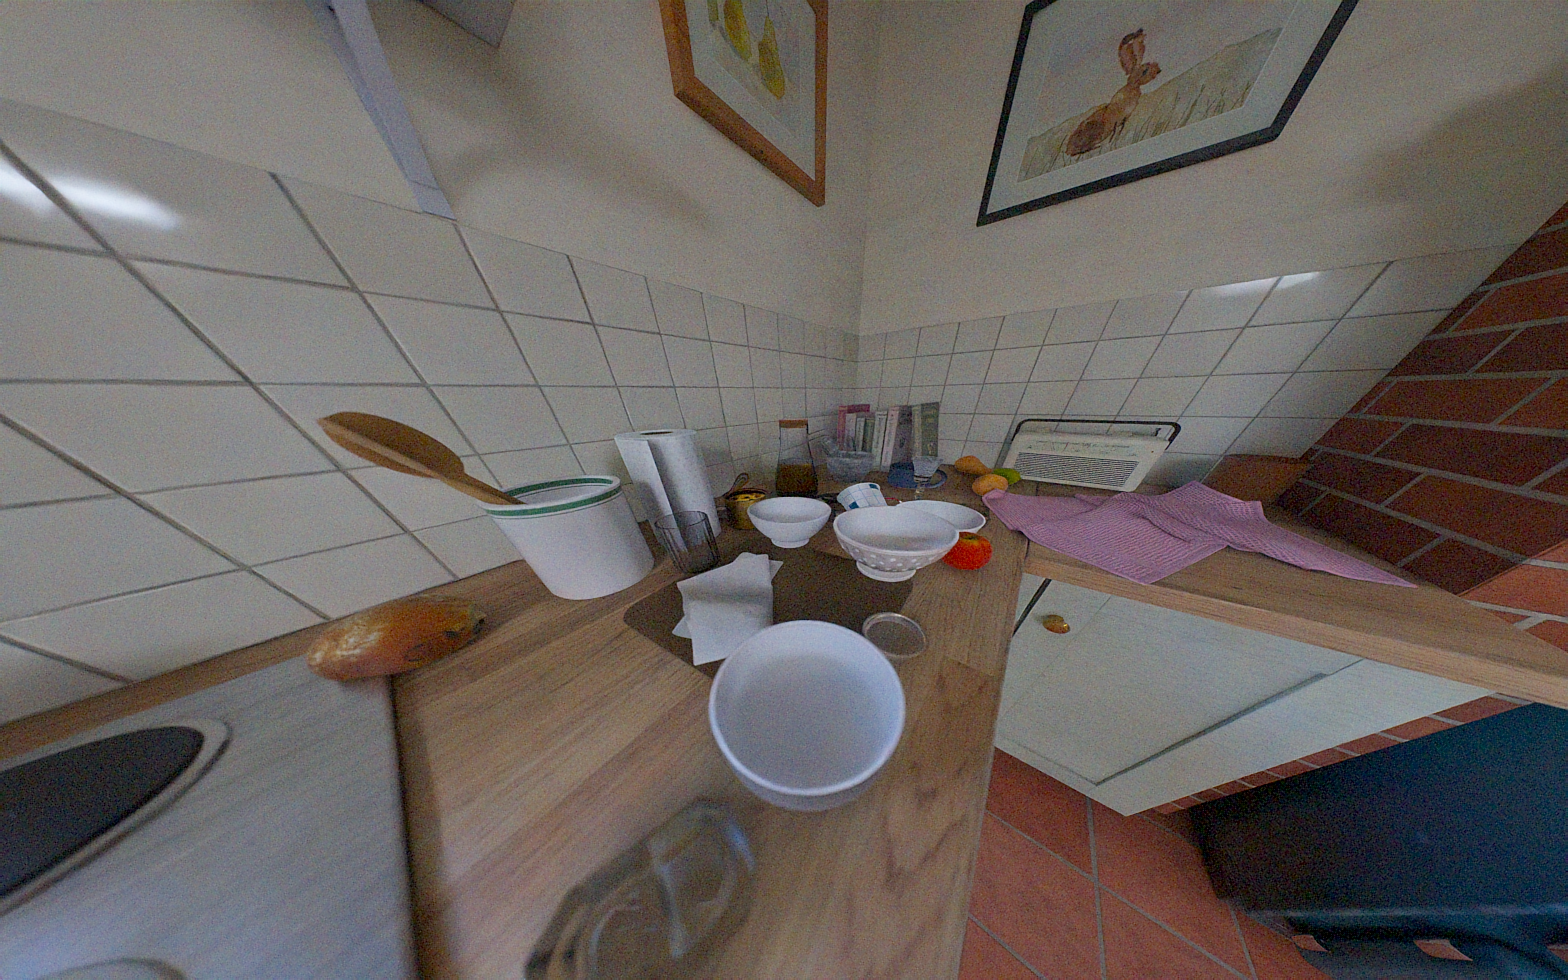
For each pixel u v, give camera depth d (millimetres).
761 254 594
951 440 950
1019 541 472
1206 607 342
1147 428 693
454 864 155
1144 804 579
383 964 124
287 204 243
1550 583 299
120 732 216
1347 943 424
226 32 212
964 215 693
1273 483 514
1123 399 692
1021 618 548
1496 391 372
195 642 276
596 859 155
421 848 160
